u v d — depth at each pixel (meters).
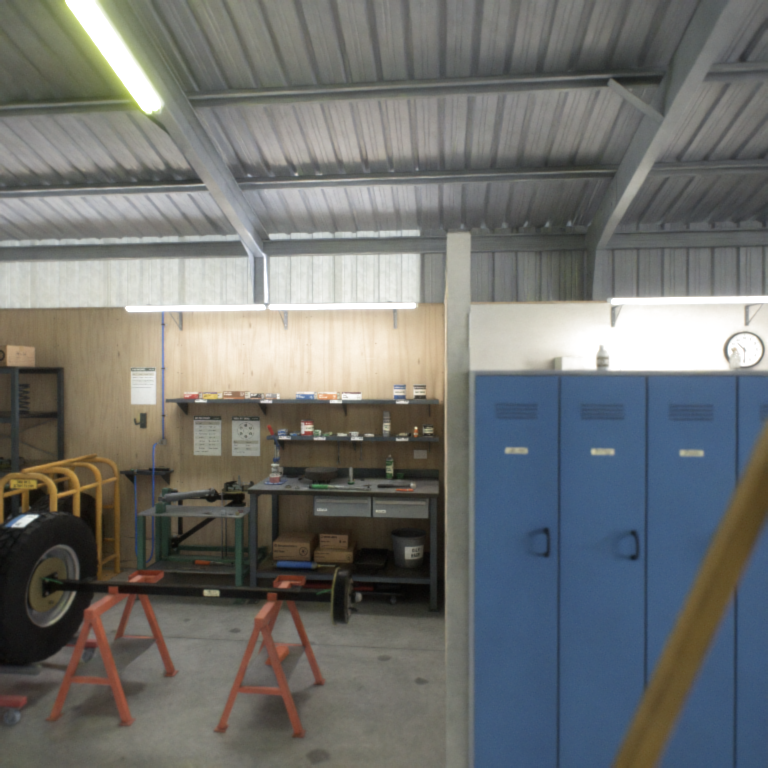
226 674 3.310
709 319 4.601
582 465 2.043
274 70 3.347
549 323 4.731
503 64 3.284
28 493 4.503
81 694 3.100
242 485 4.678
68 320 5.171
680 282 4.879
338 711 2.945
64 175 4.437
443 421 4.829
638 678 2.029
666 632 2.018
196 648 3.627
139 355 5.104
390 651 3.589
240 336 5.006
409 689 3.153
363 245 5.152
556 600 2.056
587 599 2.045
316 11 2.953
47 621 3.111
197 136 3.821
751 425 1.982
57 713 2.876
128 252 5.384
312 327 4.939
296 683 3.214
